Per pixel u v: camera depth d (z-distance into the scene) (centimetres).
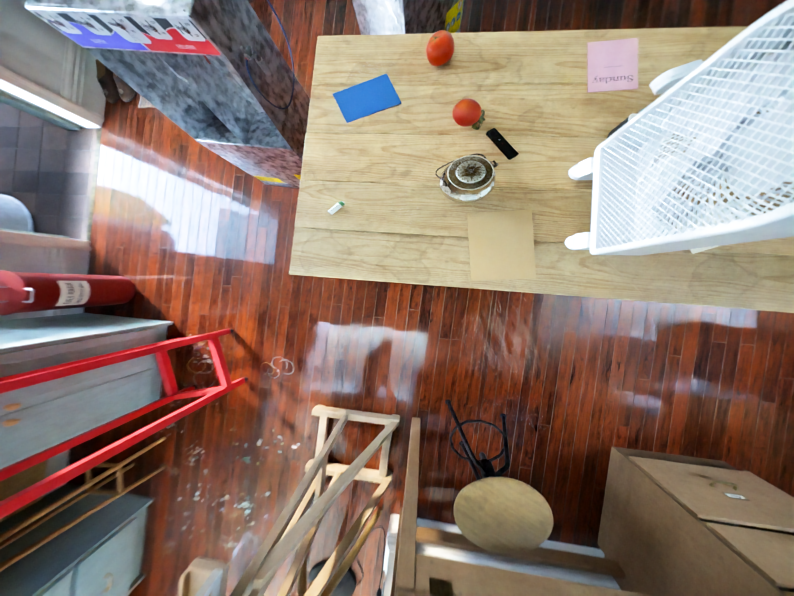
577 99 49.8
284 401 135.8
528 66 50.7
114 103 144.8
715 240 29.1
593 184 45.8
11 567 107.9
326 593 98.5
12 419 86.4
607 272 49.5
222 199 138.5
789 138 21.4
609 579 108.2
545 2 121.1
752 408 113.5
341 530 133.1
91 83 138.7
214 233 139.2
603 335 119.5
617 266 49.3
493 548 73.5
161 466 143.4
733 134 25.3
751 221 23.2
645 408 117.9
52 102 126.5
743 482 98.7
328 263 55.1
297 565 84.5
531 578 60.8
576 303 120.6
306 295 134.1
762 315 112.9
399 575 59.0
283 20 134.3
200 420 140.8
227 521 139.6
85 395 106.6
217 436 139.8
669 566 86.8
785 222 22.0
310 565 134.9
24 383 66.2
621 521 107.3
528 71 50.7
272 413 136.5
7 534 90.9
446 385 127.1
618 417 119.1
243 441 138.3
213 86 76.2
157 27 53.0
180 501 142.4
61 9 52.2
